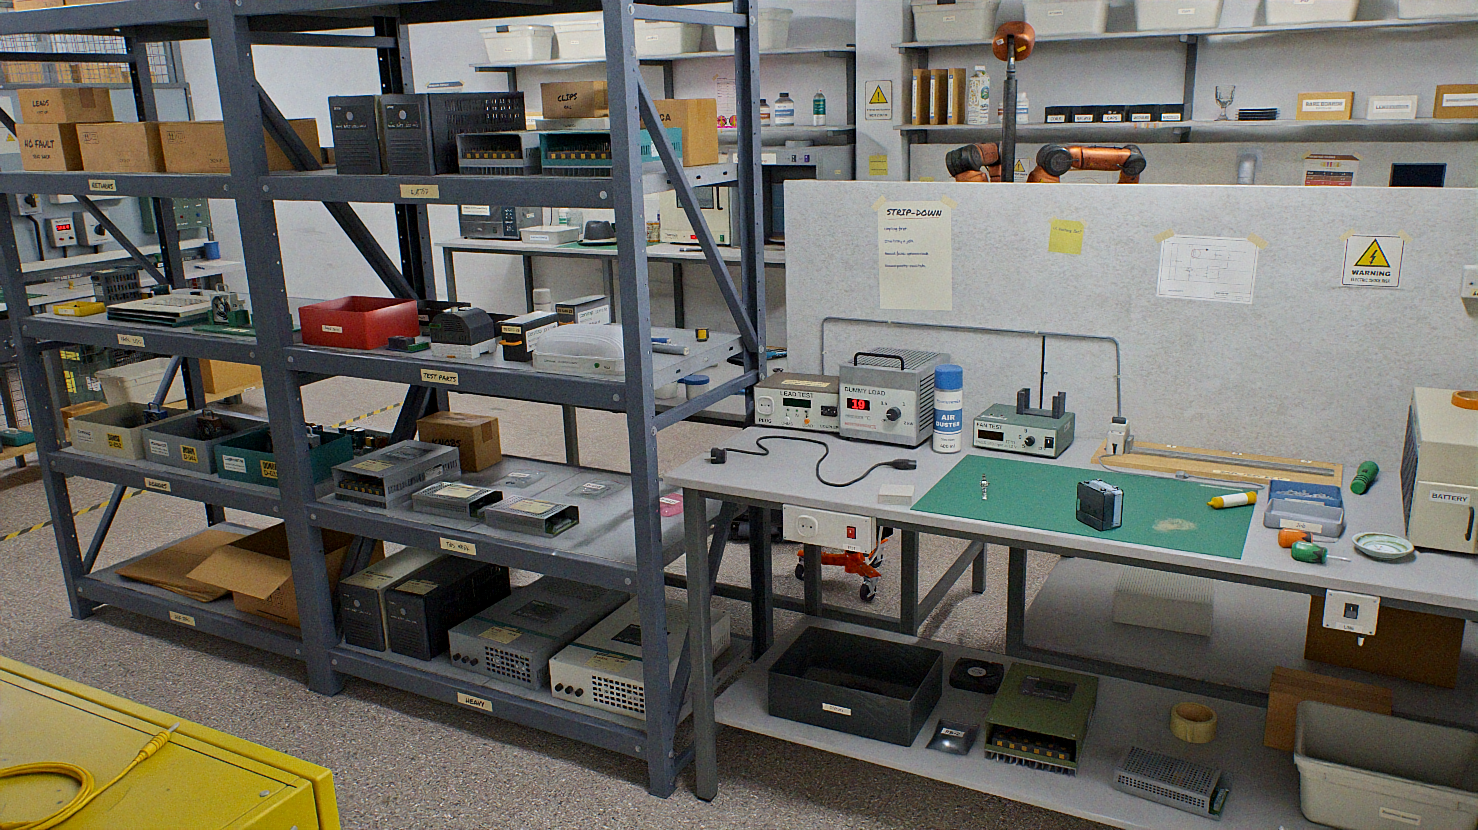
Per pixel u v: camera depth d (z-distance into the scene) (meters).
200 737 0.965
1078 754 2.442
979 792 2.753
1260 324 2.452
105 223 3.765
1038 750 2.452
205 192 2.982
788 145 5.765
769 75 6.032
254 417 4.019
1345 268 2.347
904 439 2.637
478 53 6.883
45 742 0.958
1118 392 2.624
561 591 3.328
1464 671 2.859
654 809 2.722
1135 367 2.600
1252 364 2.481
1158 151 5.156
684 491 2.533
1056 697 2.570
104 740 0.959
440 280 7.504
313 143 3.178
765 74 6.042
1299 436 2.474
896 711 2.546
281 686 3.349
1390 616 2.809
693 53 5.810
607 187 2.388
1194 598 3.091
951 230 2.720
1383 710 2.400
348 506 3.096
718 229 5.838
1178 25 4.764
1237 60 4.981
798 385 2.812
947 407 2.570
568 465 3.397
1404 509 2.109
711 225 5.851
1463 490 1.934
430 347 2.926
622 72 2.295
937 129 5.684
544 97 2.898
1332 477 2.346
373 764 2.940
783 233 6.122
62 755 0.938
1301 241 2.373
